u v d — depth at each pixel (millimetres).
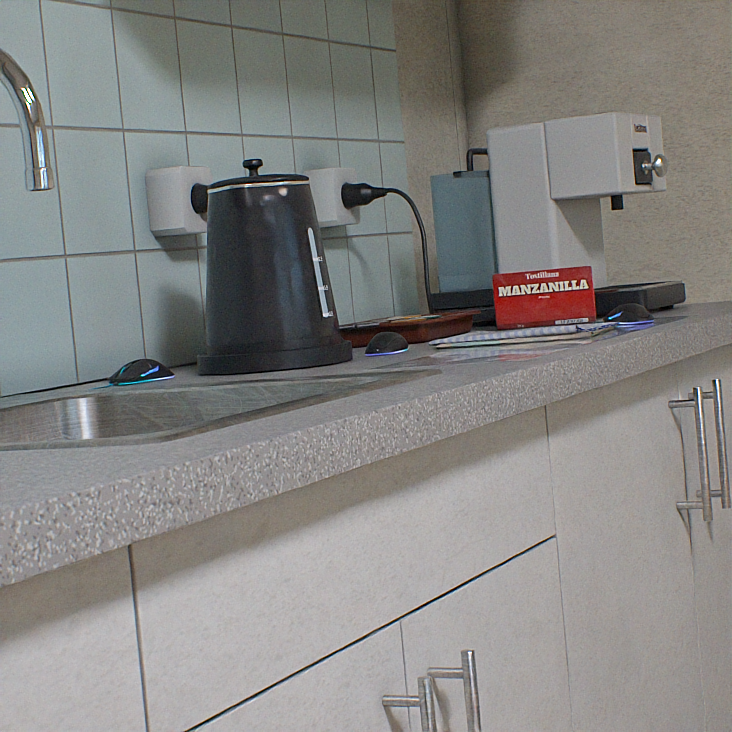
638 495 2150
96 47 2205
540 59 3217
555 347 2006
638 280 3178
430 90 3143
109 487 1080
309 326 2065
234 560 1287
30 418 1846
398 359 2062
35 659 1071
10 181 2033
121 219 2232
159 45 2336
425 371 1755
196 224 2295
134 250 2254
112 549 1079
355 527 1465
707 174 3110
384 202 2930
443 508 1627
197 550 1243
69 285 2124
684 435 2342
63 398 1898
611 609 2035
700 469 2272
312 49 2730
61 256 2113
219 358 2061
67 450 1315
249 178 2082
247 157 2529
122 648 1154
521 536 1797
